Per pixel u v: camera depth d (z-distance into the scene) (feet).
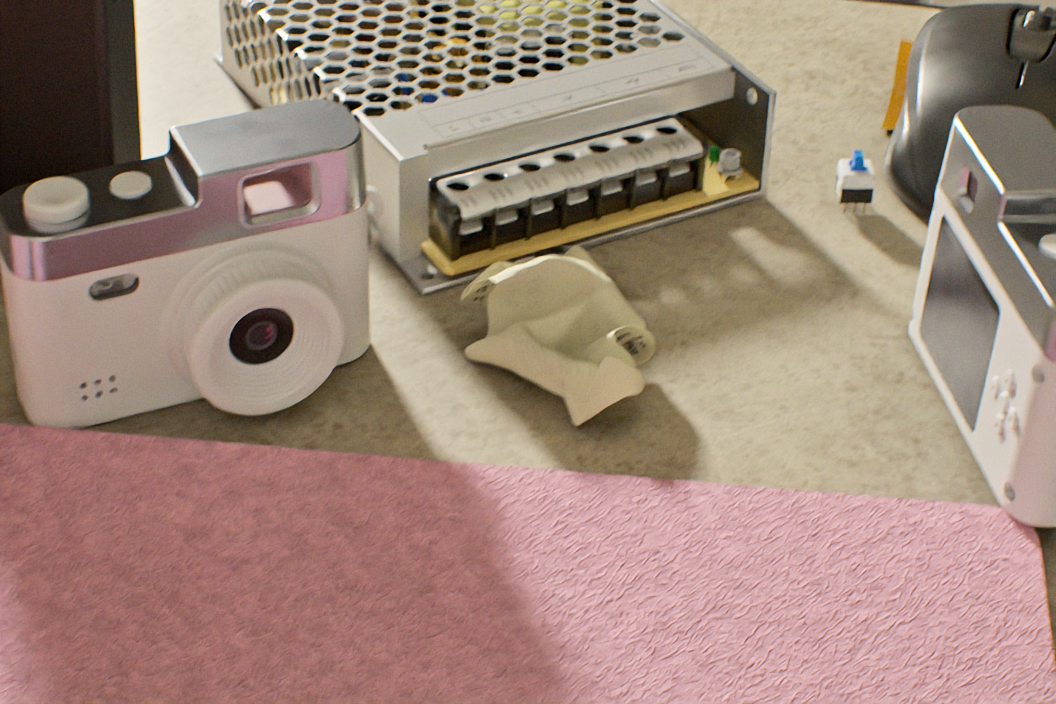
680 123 1.822
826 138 1.927
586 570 1.457
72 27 1.627
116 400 1.575
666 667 1.386
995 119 1.586
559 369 1.578
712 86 1.820
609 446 1.578
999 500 1.513
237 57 1.988
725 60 1.834
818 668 1.388
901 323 1.707
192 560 1.456
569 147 1.781
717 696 1.367
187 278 1.540
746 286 1.742
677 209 1.808
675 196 1.816
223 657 1.385
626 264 1.763
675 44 1.850
